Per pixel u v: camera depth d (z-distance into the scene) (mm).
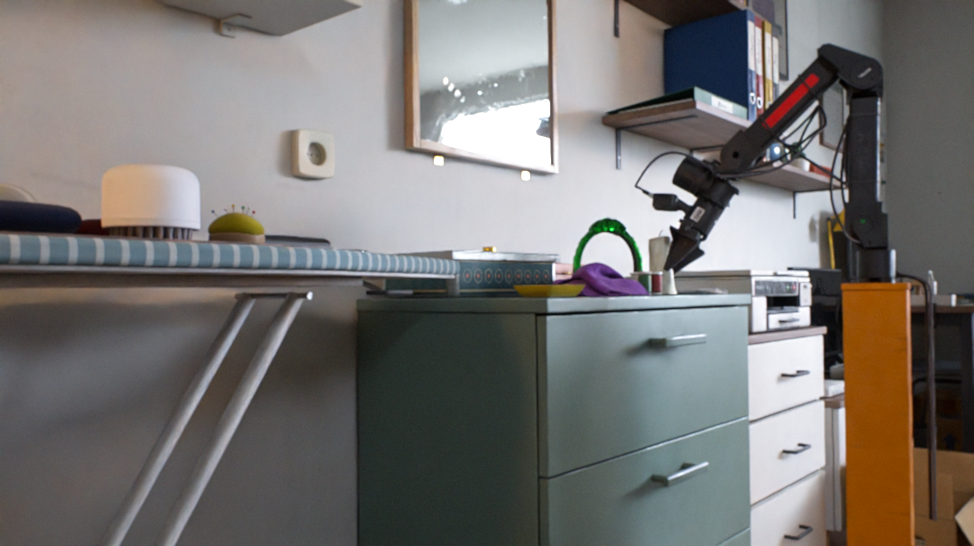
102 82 1102
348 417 1423
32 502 1024
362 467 1413
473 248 1690
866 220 1380
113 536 899
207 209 1220
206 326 1215
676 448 1453
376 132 1487
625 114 2044
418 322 1324
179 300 1182
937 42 4119
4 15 1010
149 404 1144
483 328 1231
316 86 1383
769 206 2978
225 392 1237
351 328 1432
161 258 722
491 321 1220
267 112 1305
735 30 2206
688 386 1495
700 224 1499
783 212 3088
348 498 1419
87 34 1088
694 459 1508
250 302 1038
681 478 1380
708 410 1558
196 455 1198
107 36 1108
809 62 3353
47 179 1045
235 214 885
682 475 1383
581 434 1218
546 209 1894
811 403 2214
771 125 1461
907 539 1337
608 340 1282
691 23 2292
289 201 1335
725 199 1500
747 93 2183
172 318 1173
